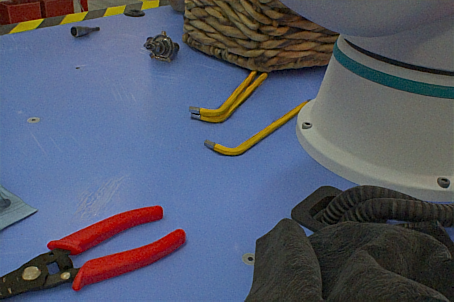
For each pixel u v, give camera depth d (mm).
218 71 727
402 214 378
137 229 395
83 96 612
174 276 352
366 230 363
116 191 439
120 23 909
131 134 535
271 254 355
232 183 465
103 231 374
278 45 689
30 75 658
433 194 460
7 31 815
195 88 663
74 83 646
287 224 365
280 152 525
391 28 301
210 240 390
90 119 558
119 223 384
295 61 721
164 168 479
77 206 415
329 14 315
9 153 481
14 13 2773
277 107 628
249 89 653
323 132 521
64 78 658
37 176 450
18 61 700
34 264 340
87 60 725
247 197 446
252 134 557
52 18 902
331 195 453
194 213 419
